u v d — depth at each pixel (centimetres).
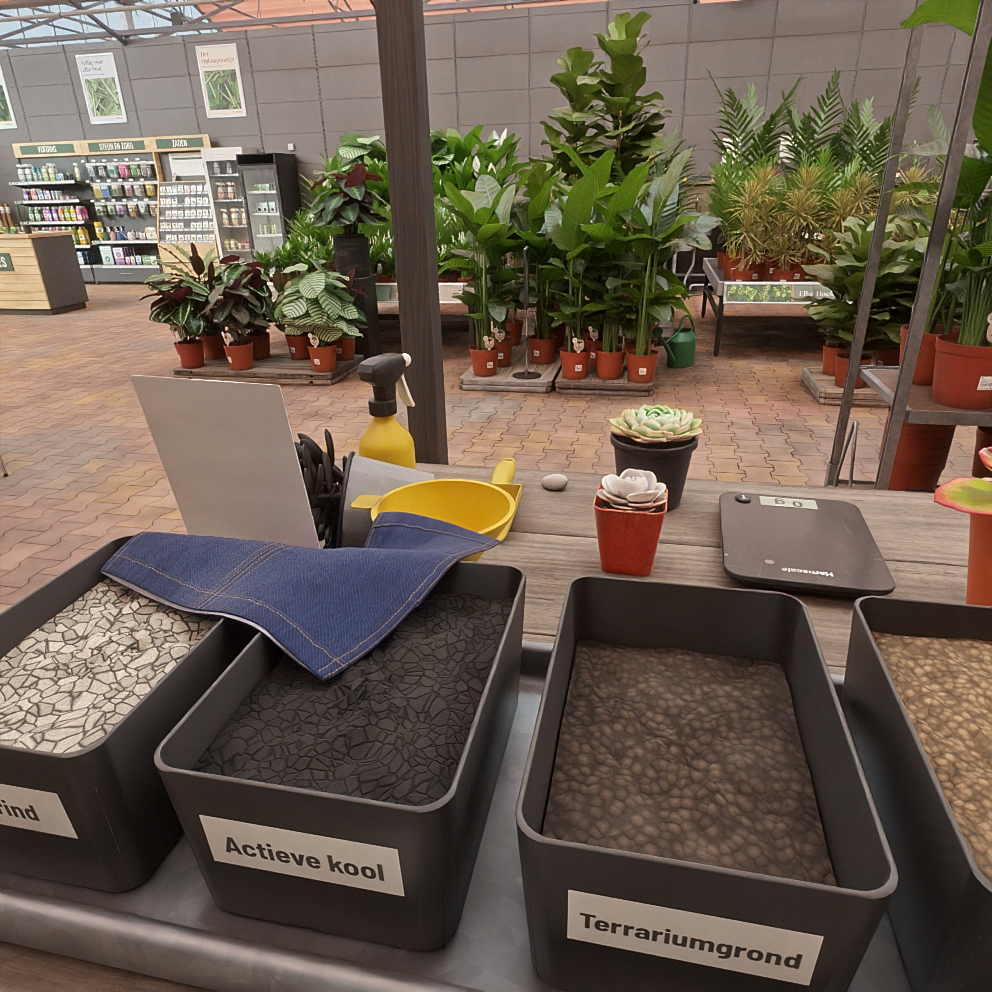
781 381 478.8
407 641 44.6
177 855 40.3
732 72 858.7
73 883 38.1
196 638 45.5
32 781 34.2
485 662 42.4
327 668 41.3
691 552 72.8
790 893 26.2
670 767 37.5
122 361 588.1
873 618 44.1
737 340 605.9
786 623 44.5
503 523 59.0
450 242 611.8
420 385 214.1
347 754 36.4
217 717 37.5
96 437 402.8
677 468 78.8
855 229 395.9
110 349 636.0
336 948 35.1
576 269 444.7
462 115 942.9
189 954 32.4
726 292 527.4
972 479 54.6
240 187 980.3
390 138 186.8
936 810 29.8
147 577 49.8
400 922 33.6
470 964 34.3
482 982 33.5
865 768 40.0
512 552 73.8
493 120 937.3
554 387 478.8
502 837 40.9
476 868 39.1
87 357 606.4
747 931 27.7
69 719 38.7
